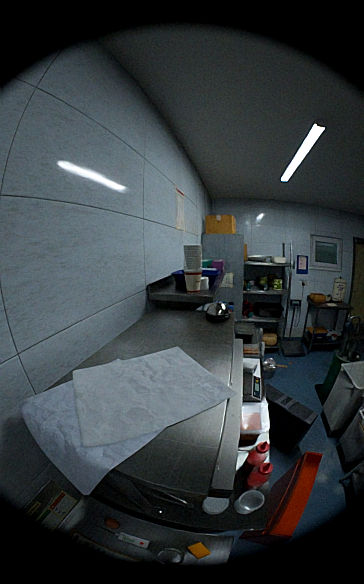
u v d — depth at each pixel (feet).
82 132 1.041
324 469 2.174
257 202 8.927
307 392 5.655
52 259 1.113
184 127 3.000
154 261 2.886
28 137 0.596
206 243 6.544
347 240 7.675
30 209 0.844
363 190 3.857
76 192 1.223
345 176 3.550
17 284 0.836
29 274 0.926
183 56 0.907
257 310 9.657
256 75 1.122
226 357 1.322
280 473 2.671
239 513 0.793
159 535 0.570
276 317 8.809
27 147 0.631
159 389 0.987
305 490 1.245
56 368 1.128
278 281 8.426
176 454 0.559
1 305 0.718
